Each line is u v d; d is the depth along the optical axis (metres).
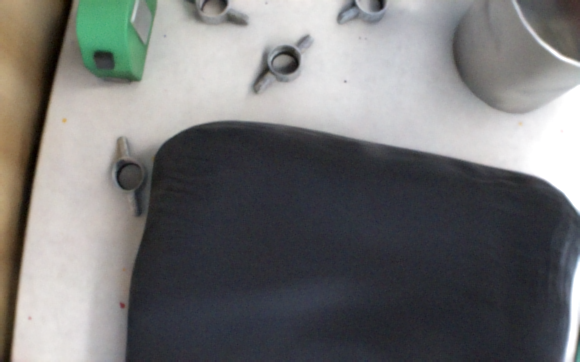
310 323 0.367
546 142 0.433
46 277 0.406
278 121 0.428
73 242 0.410
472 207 0.358
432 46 0.442
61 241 0.410
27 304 0.402
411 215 0.363
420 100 0.435
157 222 0.351
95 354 0.398
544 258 0.349
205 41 0.436
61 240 0.410
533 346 0.339
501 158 0.430
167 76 0.431
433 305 0.361
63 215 0.413
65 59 0.431
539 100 0.398
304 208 0.364
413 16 0.445
